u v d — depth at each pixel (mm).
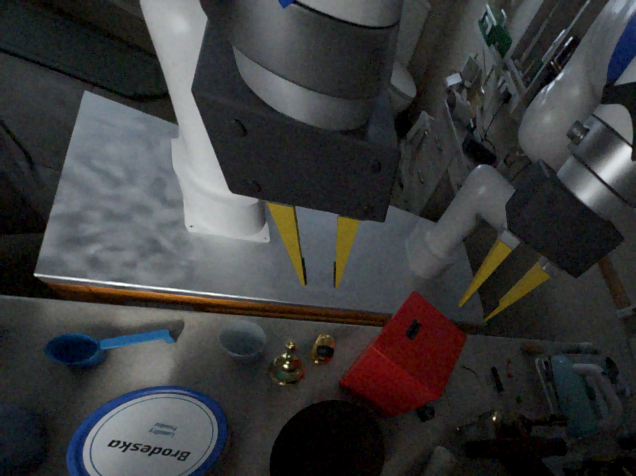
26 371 284
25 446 248
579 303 1221
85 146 385
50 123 1085
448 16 2080
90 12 1284
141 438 243
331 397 452
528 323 1465
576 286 1232
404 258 679
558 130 310
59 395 290
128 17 1317
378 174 136
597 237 204
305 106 104
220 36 111
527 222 206
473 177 492
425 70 2393
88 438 226
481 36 1453
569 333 1264
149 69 1393
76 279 331
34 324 298
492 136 1675
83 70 1217
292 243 197
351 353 501
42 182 1008
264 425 385
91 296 364
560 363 714
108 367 318
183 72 270
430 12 2065
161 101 1375
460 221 554
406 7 1916
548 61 1147
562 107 297
